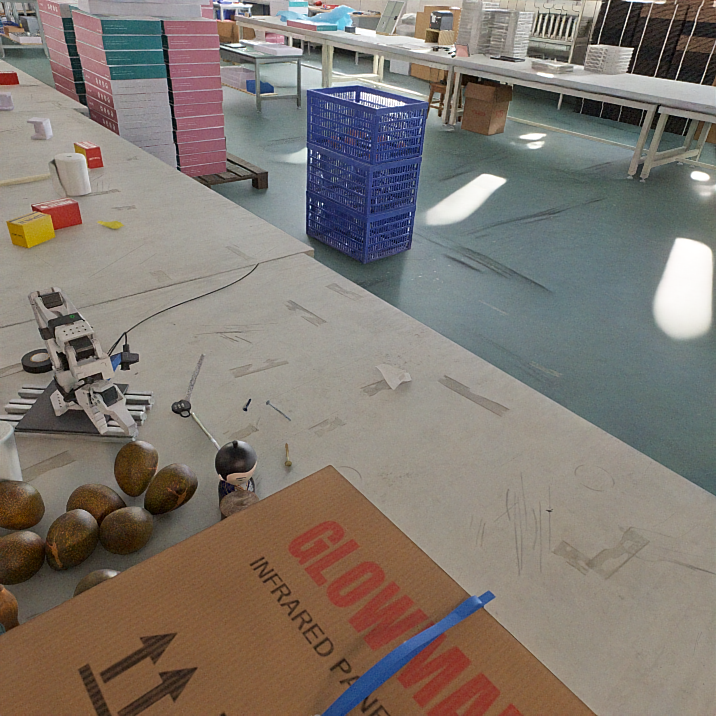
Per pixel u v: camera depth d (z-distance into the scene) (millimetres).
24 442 1165
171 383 1351
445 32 7768
